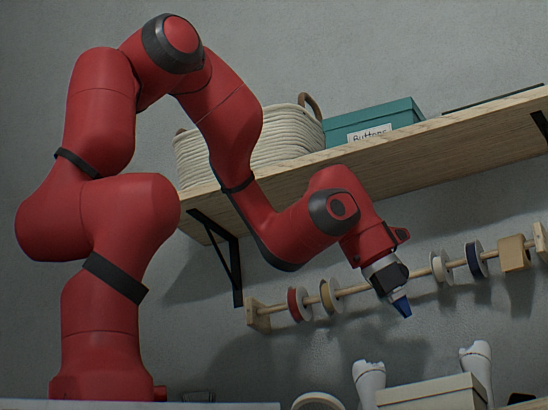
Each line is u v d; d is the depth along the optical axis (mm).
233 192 2092
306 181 2391
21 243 1726
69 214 1707
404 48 2667
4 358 2655
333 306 2354
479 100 2539
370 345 2364
